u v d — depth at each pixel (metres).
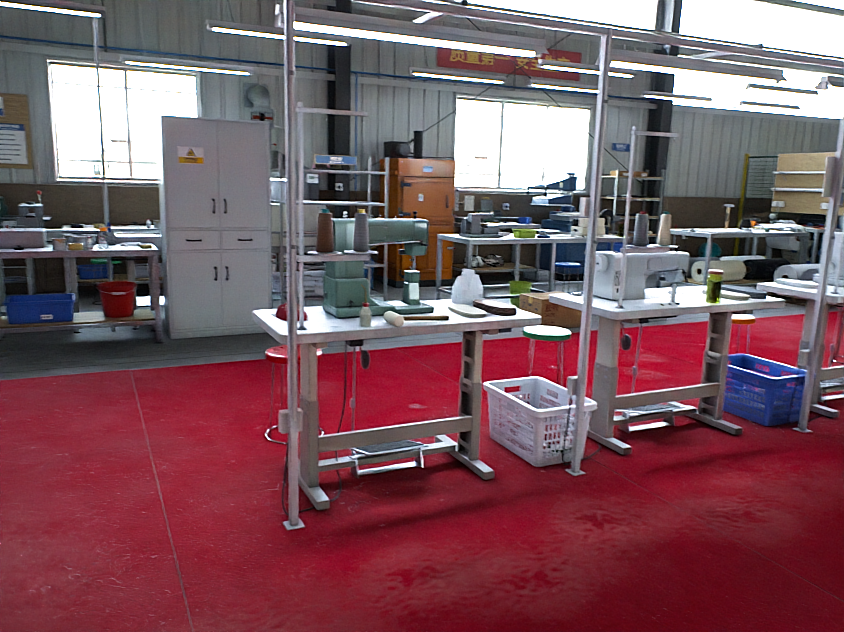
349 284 2.985
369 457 3.244
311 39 6.146
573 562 2.539
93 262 7.174
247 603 2.246
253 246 5.961
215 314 5.928
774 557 2.617
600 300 3.640
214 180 5.729
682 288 4.154
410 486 3.131
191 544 2.595
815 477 3.358
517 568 2.489
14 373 4.725
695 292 4.007
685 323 7.081
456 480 3.207
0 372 4.741
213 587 2.328
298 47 8.689
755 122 12.216
